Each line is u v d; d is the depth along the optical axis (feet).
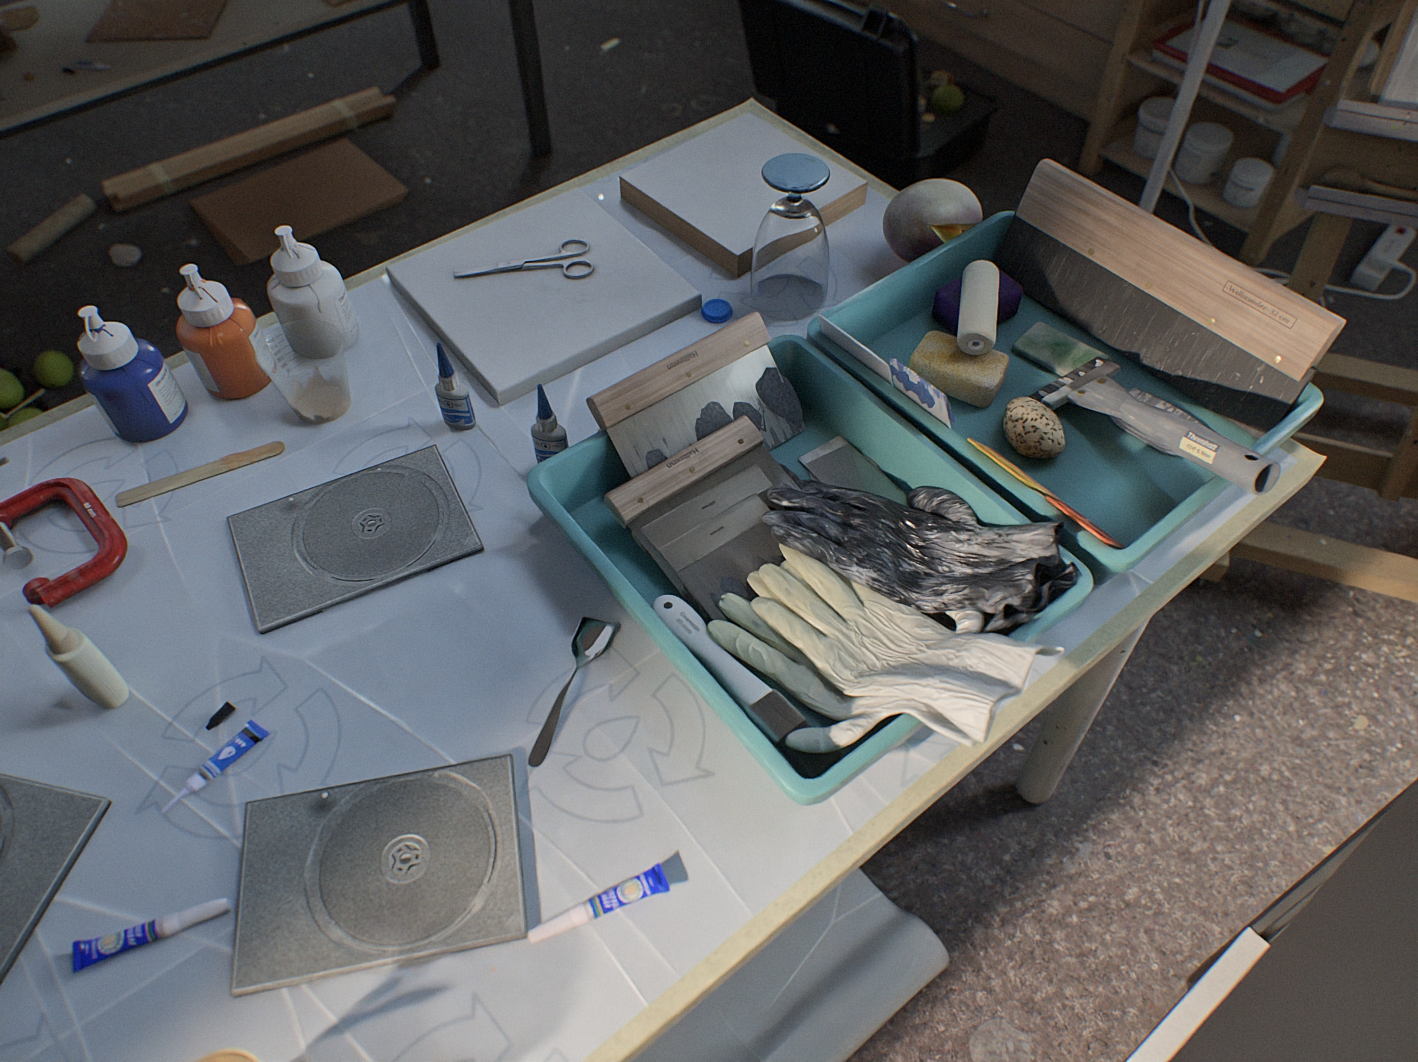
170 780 2.535
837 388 3.136
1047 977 4.494
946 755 2.557
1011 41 8.781
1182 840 4.865
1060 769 4.642
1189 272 3.164
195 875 2.388
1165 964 4.522
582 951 2.276
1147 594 2.842
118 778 2.539
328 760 2.564
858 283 3.688
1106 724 5.242
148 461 3.189
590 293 3.564
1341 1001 1.087
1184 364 3.276
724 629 2.703
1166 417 2.955
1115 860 4.809
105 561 2.881
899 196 3.522
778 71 7.751
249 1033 2.179
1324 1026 1.058
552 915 2.325
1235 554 5.568
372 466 3.134
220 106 8.989
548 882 2.371
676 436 3.047
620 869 2.388
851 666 2.651
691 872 2.382
